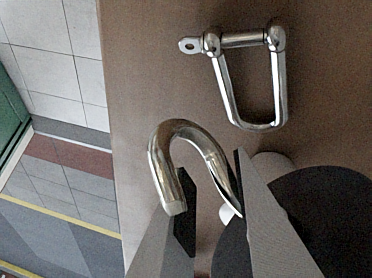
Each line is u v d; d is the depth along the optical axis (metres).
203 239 0.391
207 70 0.193
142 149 0.286
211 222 0.348
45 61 1.543
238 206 0.107
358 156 0.202
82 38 1.343
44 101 1.815
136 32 0.191
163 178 0.098
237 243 0.125
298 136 0.207
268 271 0.069
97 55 1.387
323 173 0.116
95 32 1.292
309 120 0.194
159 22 0.180
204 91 0.207
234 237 0.130
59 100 1.754
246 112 0.208
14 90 1.788
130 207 0.397
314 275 0.064
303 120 0.196
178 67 0.200
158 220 0.104
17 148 1.985
